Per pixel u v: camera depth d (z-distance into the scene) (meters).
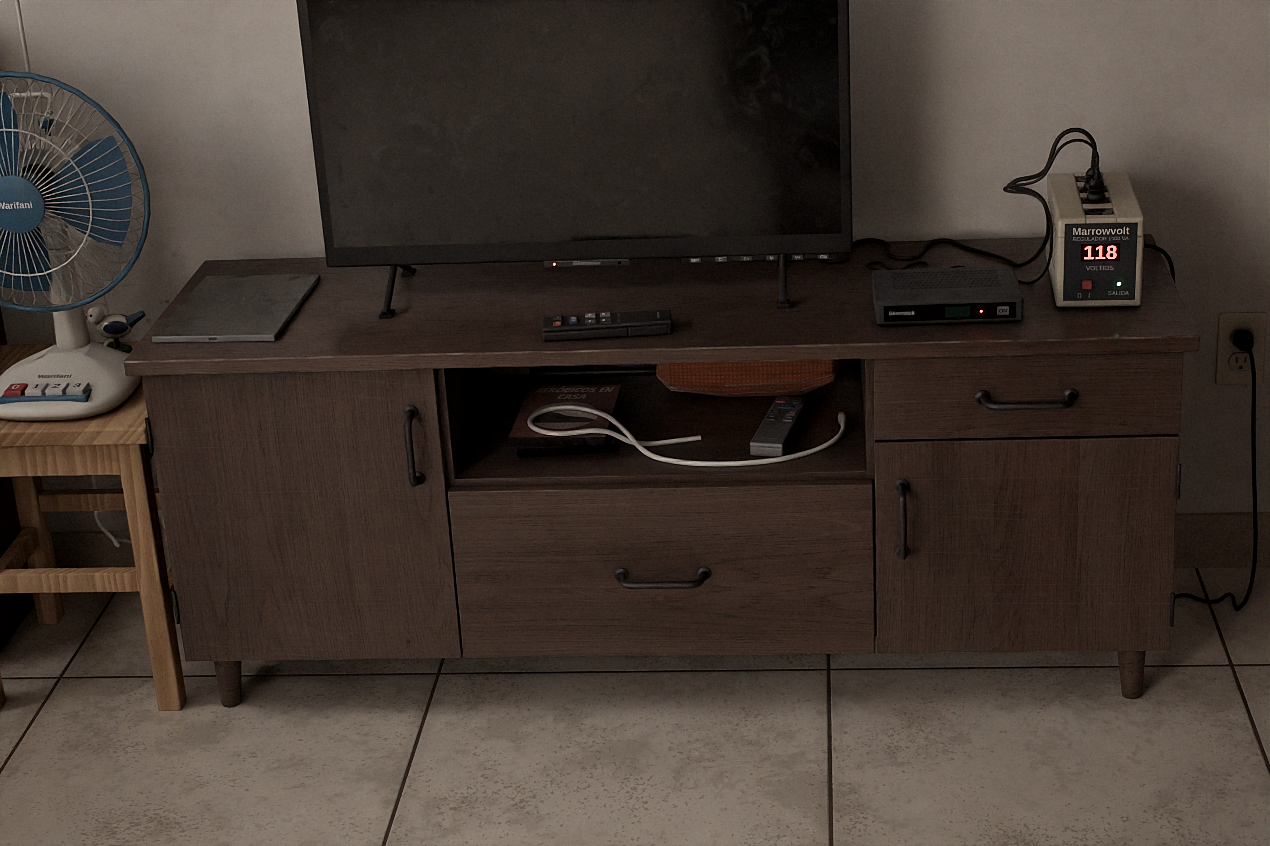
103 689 3.163
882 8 3.040
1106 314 2.792
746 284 2.975
